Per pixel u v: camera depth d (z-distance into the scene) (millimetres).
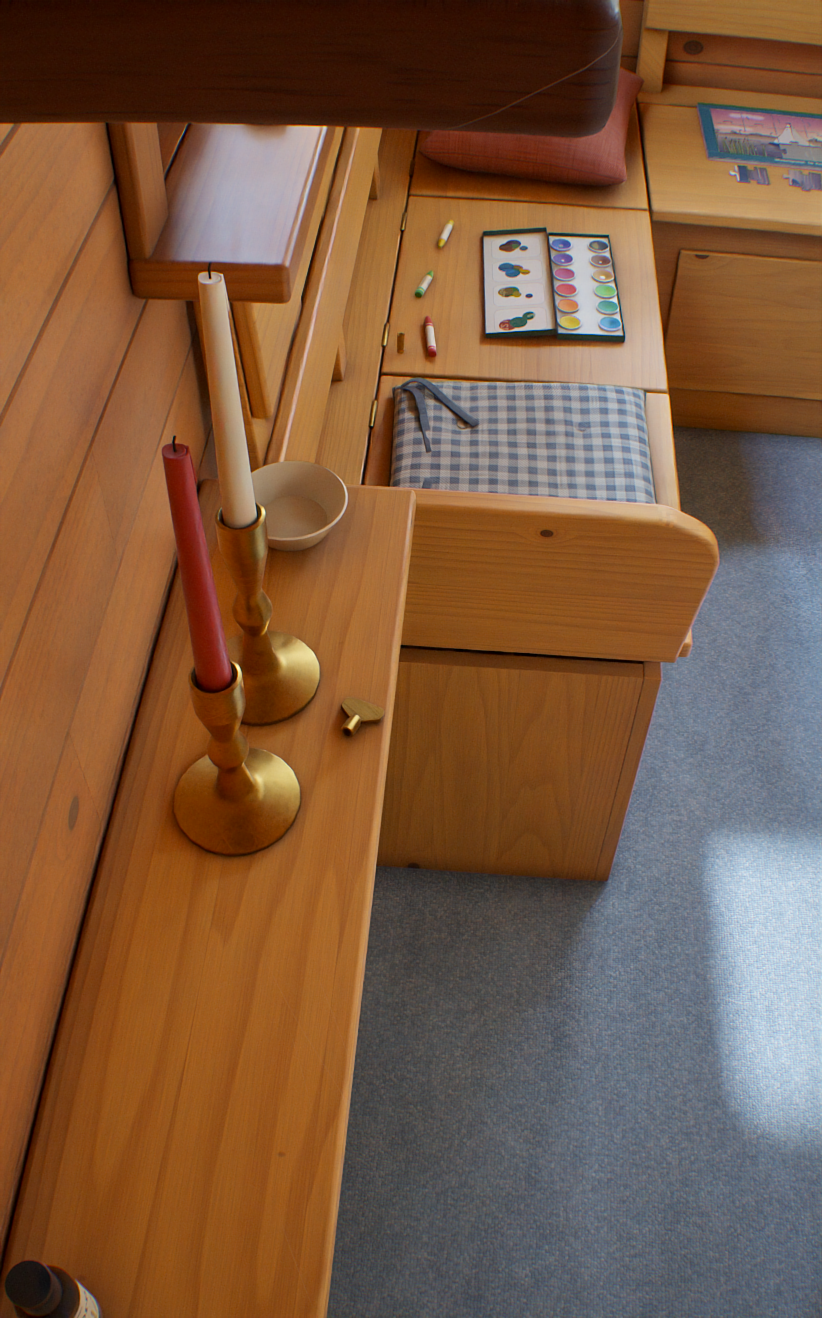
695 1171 1383
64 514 733
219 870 837
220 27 181
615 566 1172
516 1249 1329
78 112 194
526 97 187
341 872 837
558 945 1568
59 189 669
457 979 1538
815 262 1910
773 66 2097
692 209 1844
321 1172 709
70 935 793
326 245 1343
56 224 670
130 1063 750
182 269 810
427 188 1869
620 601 1209
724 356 2067
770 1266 1312
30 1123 725
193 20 181
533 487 1383
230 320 989
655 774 1734
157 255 813
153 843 850
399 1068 1464
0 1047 670
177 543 666
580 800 1482
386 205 1836
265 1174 708
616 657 1274
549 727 1375
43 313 664
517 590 1209
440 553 1178
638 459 1418
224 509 795
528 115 189
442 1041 1486
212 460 1133
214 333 688
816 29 1966
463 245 1766
